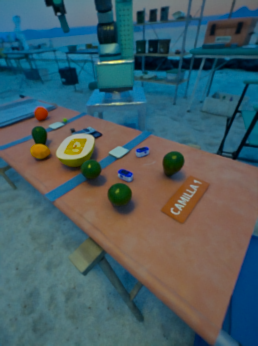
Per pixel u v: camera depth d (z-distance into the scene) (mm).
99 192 557
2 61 10015
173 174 566
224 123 1984
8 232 1041
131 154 719
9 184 1294
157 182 577
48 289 792
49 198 538
